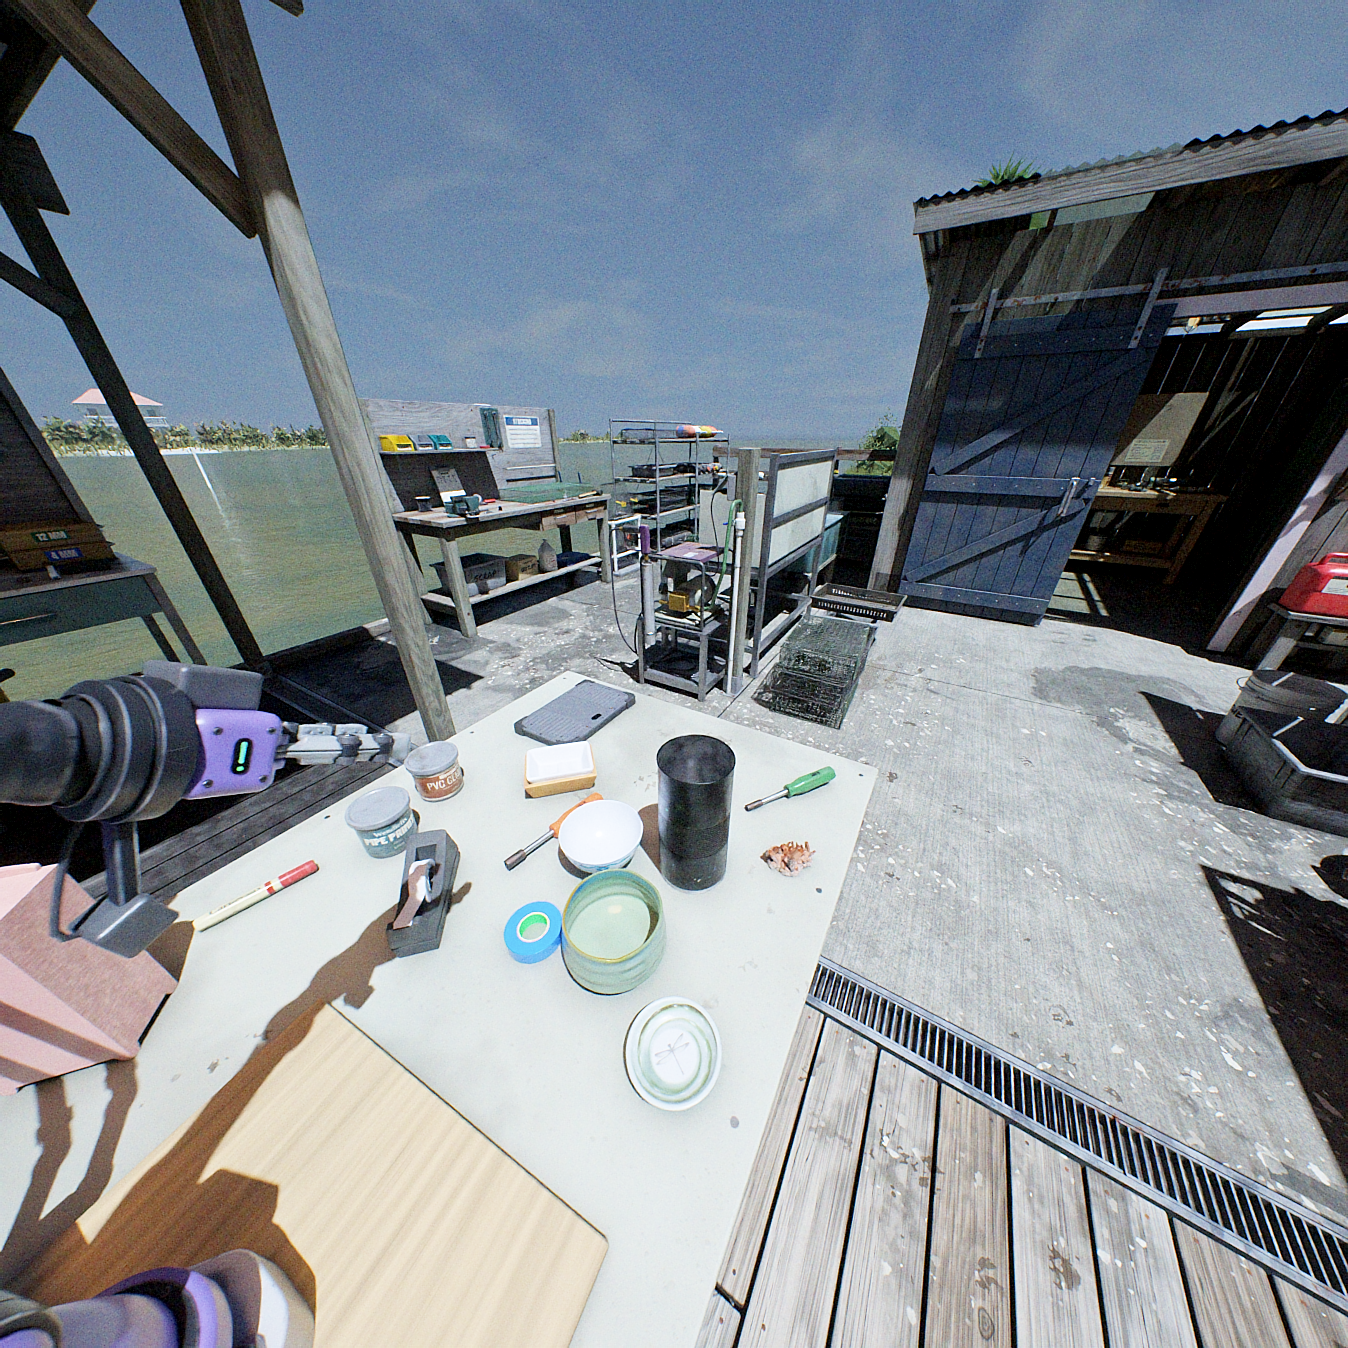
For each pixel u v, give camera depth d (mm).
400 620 1648
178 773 209
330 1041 464
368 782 2113
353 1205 366
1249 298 2613
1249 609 3135
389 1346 309
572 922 558
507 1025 487
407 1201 367
